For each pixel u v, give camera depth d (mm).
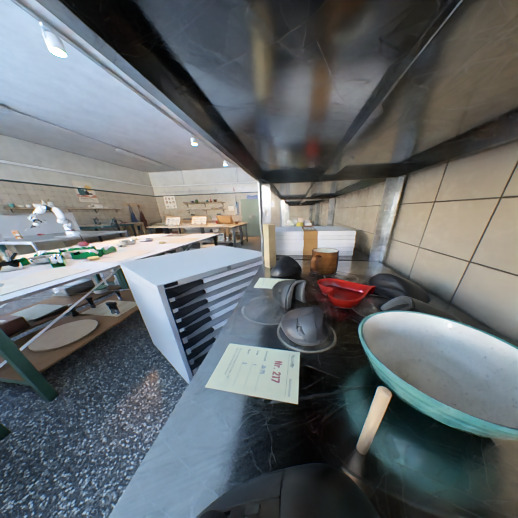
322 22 115
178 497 128
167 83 164
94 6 103
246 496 109
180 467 143
